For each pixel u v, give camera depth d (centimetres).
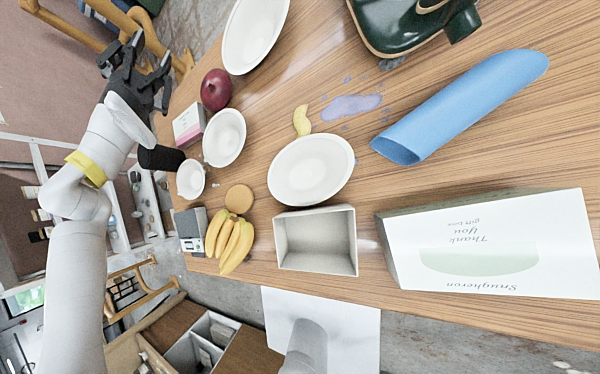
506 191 17.5
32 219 114.7
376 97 23.0
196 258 61.7
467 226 17.3
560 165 16.1
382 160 24.0
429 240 19.3
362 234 27.5
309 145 26.8
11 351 440.6
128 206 170.0
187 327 166.2
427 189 21.9
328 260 28.7
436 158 20.9
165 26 145.9
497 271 16.7
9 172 107.7
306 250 34.1
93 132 23.4
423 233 19.4
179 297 220.6
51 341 16.1
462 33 14.9
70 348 16.6
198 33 125.7
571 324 17.6
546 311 18.4
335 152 24.8
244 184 40.4
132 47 25.3
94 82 151.4
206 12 117.6
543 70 14.1
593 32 14.0
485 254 17.0
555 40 15.0
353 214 20.9
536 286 15.5
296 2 26.3
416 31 17.9
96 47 136.9
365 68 23.0
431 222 18.8
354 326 41.1
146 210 158.6
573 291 14.4
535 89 16.1
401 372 91.0
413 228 19.9
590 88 14.6
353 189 26.9
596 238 15.8
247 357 120.4
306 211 27.6
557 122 15.8
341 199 28.3
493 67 15.1
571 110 15.3
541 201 14.5
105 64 25.0
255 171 37.7
